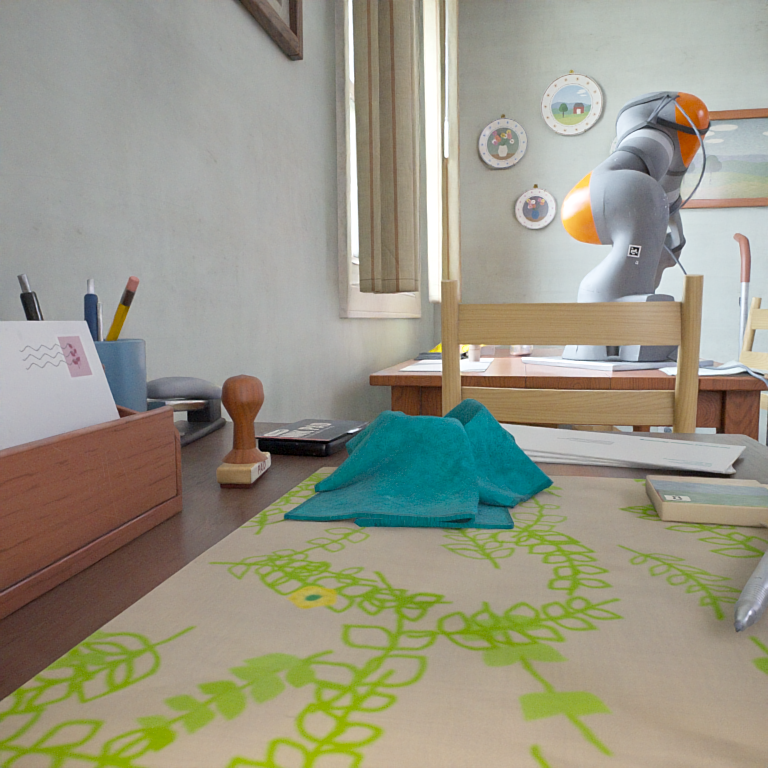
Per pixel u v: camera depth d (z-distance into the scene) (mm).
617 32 2735
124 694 195
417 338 2542
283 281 1115
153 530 350
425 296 2737
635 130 1674
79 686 199
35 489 263
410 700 191
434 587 270
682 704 188
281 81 1095
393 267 1382
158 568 296
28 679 205
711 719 180
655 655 215
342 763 164
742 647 220
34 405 301
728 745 169
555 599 258
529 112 2835
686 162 1804
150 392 561
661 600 256
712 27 2662
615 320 996
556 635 229
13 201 523
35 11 544
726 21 2650
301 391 1212
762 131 2654
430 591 266
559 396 1047
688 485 383
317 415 1309
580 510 377
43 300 557
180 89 775
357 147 1351
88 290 508
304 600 259
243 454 449
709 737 173
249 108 969
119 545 322
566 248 2856
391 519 345
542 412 1057
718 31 2659
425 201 2705
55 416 312
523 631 232
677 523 350
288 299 1139
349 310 1480
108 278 644
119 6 657
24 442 288
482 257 2932
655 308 988
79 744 172
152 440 352
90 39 614
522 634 230
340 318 1466
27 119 537
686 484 386
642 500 395
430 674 204
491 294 2939
